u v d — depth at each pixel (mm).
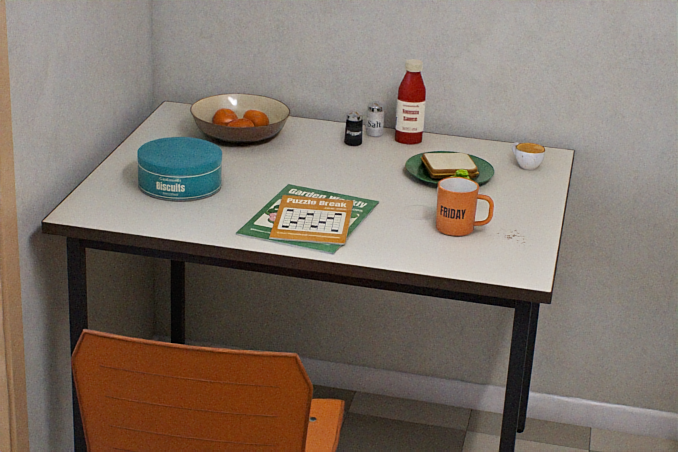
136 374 2198
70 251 2747
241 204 2813
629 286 3326
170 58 3347
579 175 3241
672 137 3157
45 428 2970
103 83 3045
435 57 3202
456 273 2570
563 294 3372
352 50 3239
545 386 3484
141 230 2677
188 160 2819
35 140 2714
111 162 2985
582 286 3353
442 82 3223
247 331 3609
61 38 2777
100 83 3027
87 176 2909
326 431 2561
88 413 2268
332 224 2725
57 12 2739
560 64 3145
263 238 2660
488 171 3001
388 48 3218
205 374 2173
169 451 2273
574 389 3470
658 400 3431
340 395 3570
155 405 2223
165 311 3639
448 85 3223
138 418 2245
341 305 3518
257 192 2873
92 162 3042
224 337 3632
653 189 3216
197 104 3179
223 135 3063
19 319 2711
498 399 3512
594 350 3414
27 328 2799
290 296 3539
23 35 2593
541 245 2700
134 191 2848
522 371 2636
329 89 3290
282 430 2220
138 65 3260
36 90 2687
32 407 2881
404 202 2862
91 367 2213
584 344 3414
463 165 2973
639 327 3363
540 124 3212
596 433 3462
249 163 3017
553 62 3147
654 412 3437
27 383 2837
